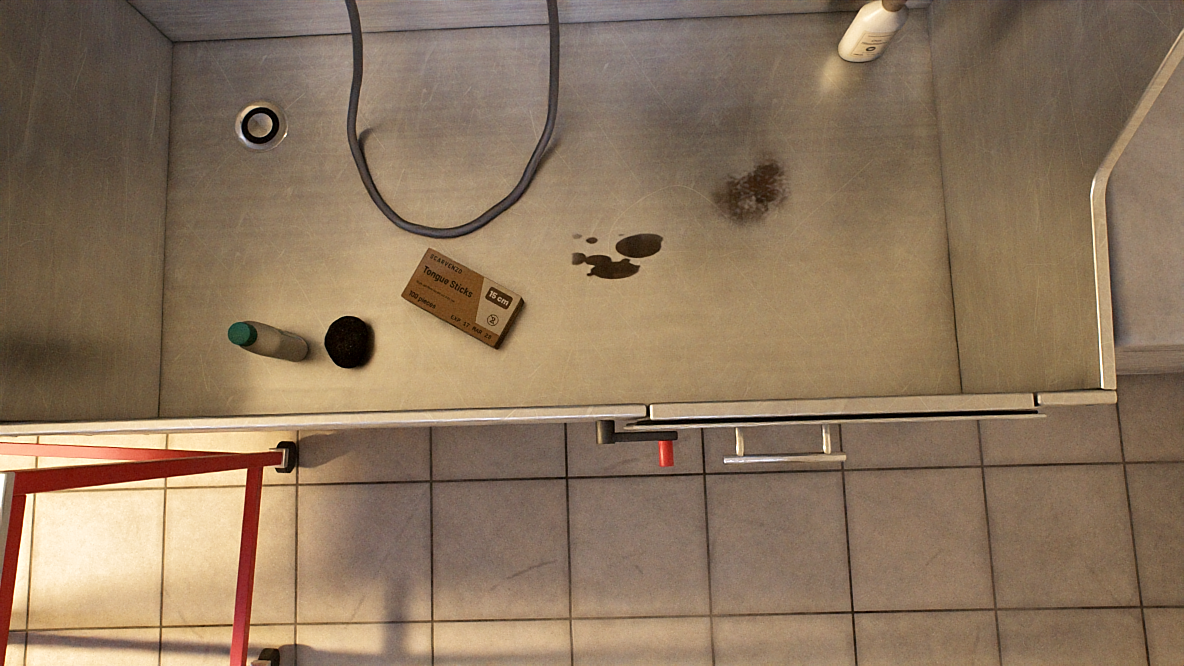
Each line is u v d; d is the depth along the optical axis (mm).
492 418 892
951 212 1223
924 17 1288
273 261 1273
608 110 1286
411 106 1298
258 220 1283
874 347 1224
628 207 1265
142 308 1211
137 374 1192
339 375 1247
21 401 949
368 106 1300
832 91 1277
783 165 1265
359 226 1276
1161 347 982
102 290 1113
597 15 1283
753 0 1250
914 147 1261
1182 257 957
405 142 1291
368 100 1302
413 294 1208
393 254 1268
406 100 1299
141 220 1216
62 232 1032
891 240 1244
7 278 933
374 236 1273
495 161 1281
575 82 1294
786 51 1288
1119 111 830
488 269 1260
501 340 1230
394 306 1257
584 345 1240
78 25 1078
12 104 950
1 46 935
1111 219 968
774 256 1247
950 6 1202
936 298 1230
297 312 1262
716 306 1240
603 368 1234
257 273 1272
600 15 1283
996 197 1086
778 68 1285
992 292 1106
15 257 947
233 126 1302
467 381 1239
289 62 1315
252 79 1313
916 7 1285
